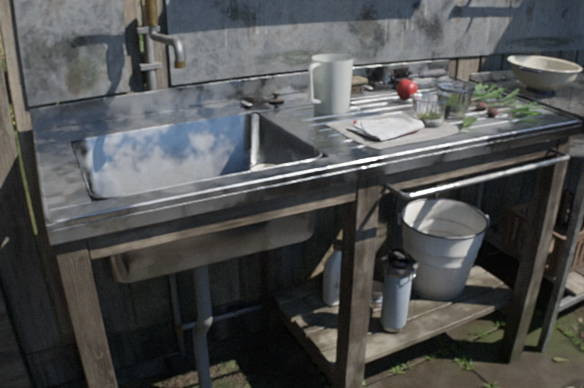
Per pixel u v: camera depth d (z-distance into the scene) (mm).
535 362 1814
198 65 1538
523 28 2046
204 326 1431
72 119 1405
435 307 1735
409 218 1858
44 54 1336
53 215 926
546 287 2235
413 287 1804
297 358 1882
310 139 1281
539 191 1567
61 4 1307
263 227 1178
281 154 1381
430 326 1647
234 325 1971
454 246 1643
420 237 1676
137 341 1811
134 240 1006
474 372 1796
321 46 1688
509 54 2078
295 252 1967
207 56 1539
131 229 995
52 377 1714
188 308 1854
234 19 1531
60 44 1345
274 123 1393
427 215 1895
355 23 1709
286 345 1945
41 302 1601
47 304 1613
